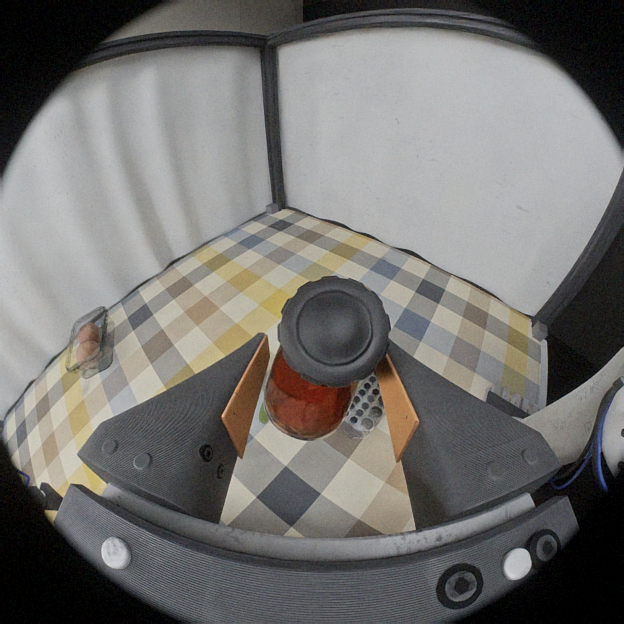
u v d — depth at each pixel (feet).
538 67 0.476
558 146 0.768
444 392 0.187
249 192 2.617
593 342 3.802
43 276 1.036
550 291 1.426
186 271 2.097
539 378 1.240
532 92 0.654
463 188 1.527
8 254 0.649
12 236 0.644
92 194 1.163
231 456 0.173
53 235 1.013
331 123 1.888
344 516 0.823
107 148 1.064
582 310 3.835
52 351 1.269
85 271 1.409
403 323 1.652
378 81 1.330
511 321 1.646
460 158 1.386
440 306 1.771
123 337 1.520
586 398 0.413
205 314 1.708
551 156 0.857
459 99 1.066
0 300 0.667
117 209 1.439
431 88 1.128
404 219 2.098
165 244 2.080
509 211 1.375
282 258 2.201
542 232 1.225
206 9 0.865
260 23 1.397
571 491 1.914
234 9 1.046
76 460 0.772
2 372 0.707
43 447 0.714
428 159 1.592
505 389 1.103
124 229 1.589
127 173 1.338
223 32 0.960
